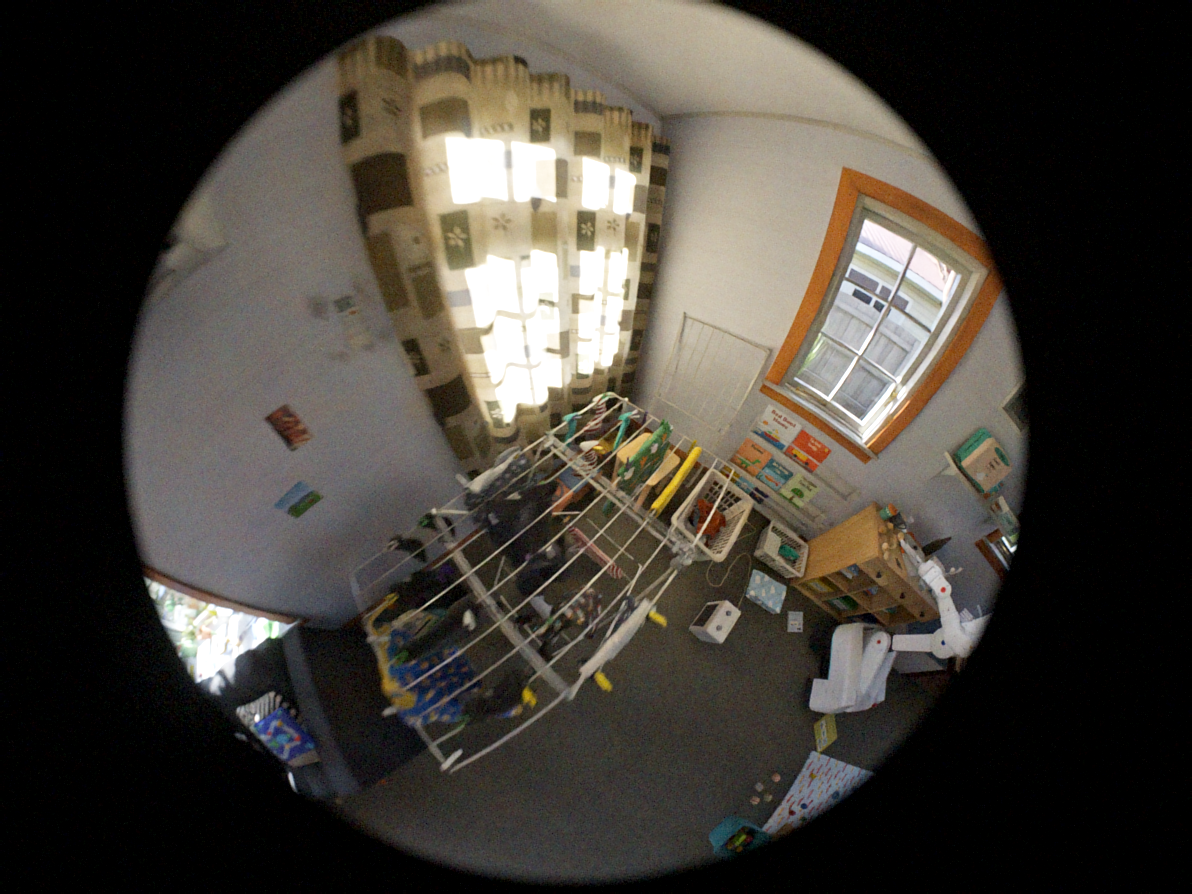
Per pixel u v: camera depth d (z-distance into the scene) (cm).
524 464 74.6
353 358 47.3
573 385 130.8
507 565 133.1
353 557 73.7
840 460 83.8
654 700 72.9
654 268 109.6
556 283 76.7
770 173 42.3
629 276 102.8
